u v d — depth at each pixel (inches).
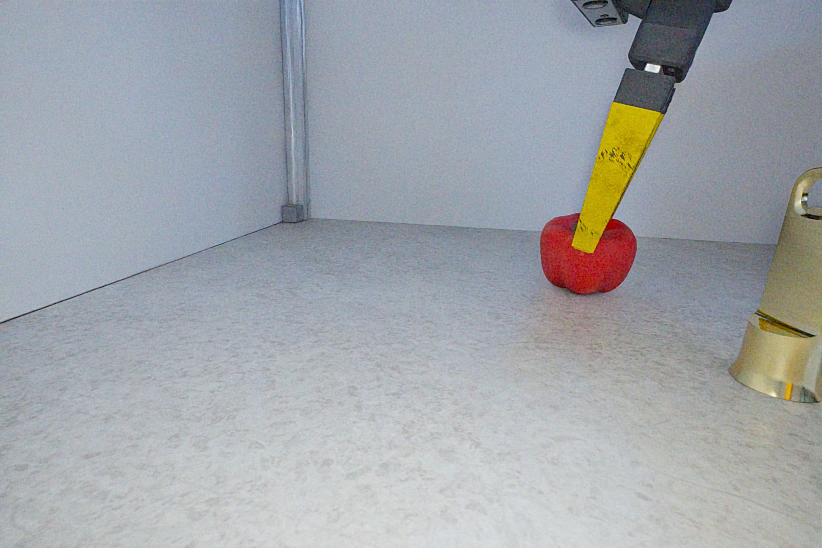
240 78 23.89
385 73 28.73
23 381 9.84
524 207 29.47
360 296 15.90
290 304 14.90
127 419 8.62
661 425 8.97
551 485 7.27
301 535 6.20
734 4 24.95
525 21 26.74
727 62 25.68
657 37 11.73
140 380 9.99
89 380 9.94
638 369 11.24
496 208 29.78
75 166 14.69
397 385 10.10
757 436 8.75
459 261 21.22
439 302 15.55
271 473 7.33
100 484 7.01
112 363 10.70
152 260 18.41
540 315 14.65
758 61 25.44
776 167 26.62
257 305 14.72
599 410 9.41
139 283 16.54
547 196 29.07
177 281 16.91
